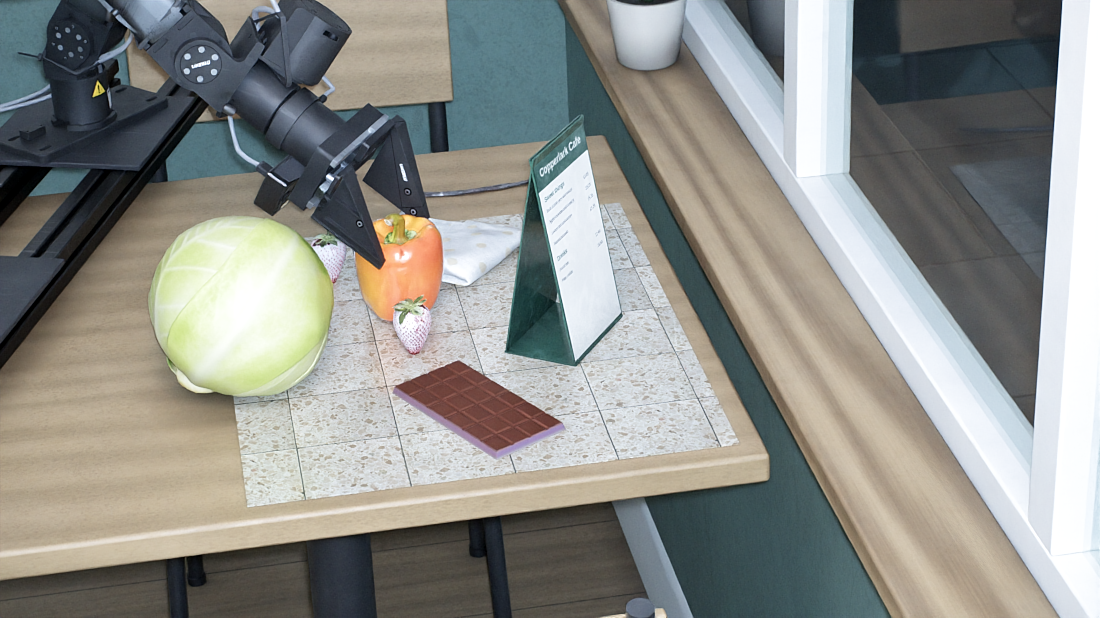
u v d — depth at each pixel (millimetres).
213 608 3106
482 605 3089
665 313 2208
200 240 2035
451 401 2061
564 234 2102
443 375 2103
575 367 2123
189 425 2058
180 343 2022
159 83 2816
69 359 2174
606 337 2171
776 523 2339
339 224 2155
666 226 2715
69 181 3229
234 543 1924
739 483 1987
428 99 2863
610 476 1962
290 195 2155
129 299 2277
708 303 2536
